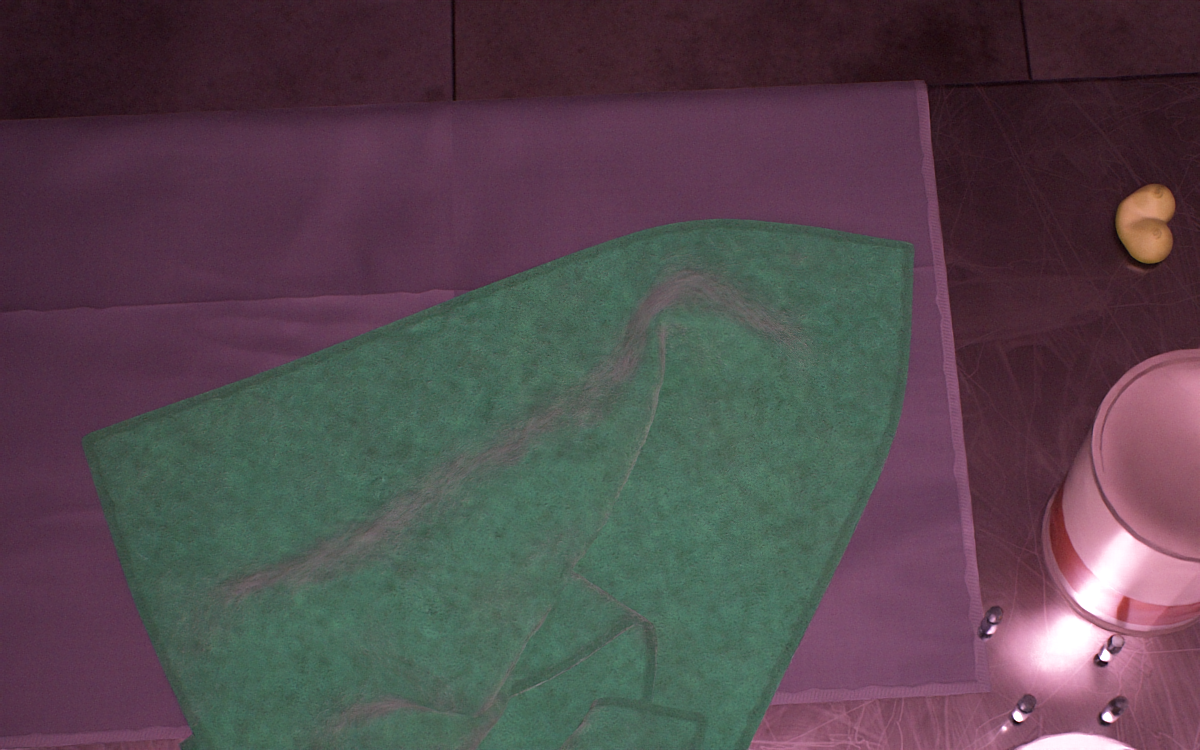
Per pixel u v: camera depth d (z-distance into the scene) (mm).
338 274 750
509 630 677
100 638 697
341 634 682
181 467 718
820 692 696
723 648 699
